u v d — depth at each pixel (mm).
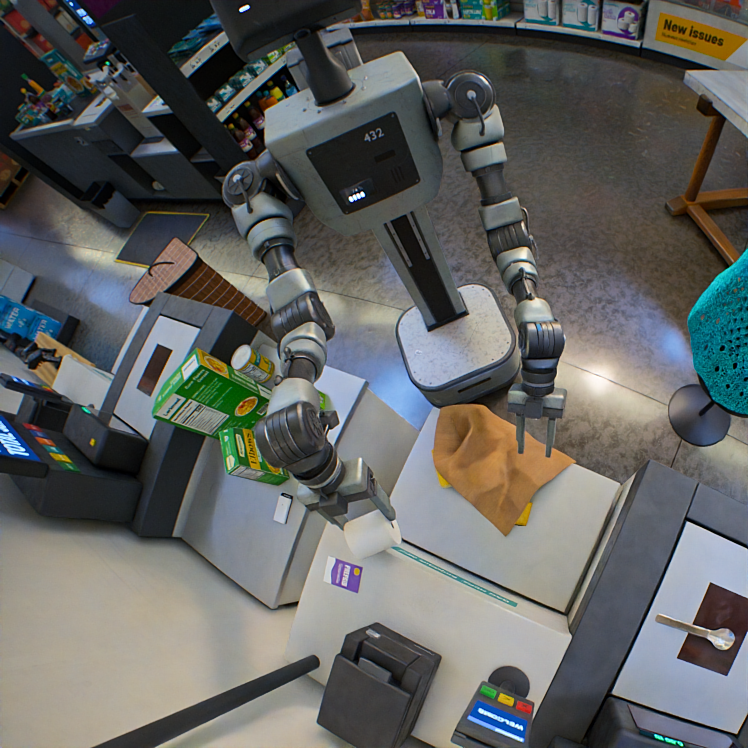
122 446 617
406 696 521
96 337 1636
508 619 662
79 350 1631
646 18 1613
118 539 620
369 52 1876
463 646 658
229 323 730
